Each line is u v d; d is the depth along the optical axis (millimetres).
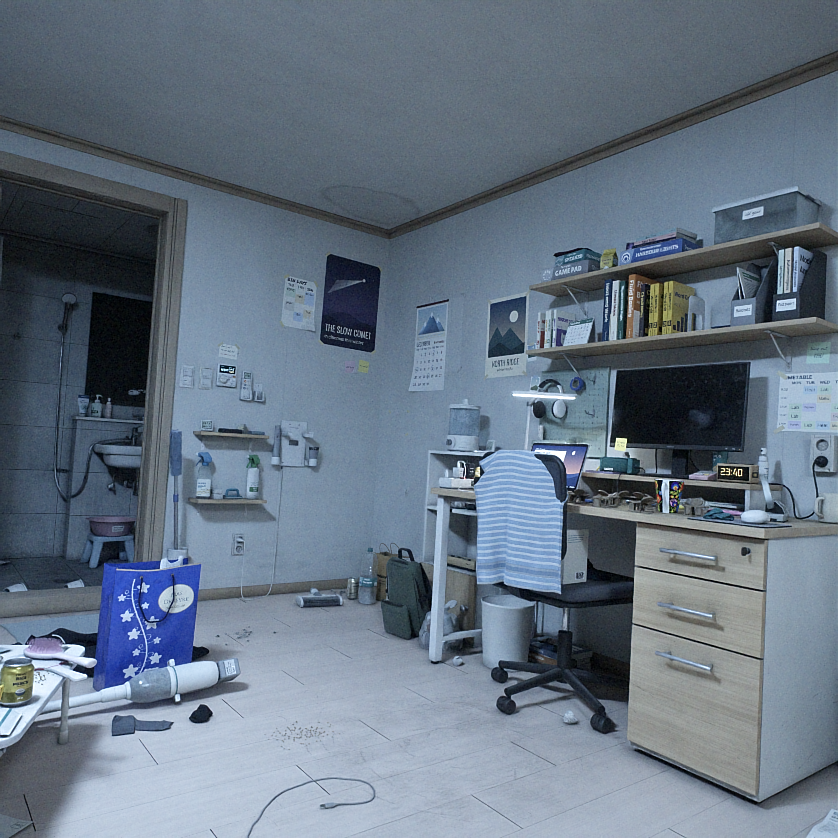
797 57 2325
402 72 2559
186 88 2769
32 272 4658
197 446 3692
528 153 3177
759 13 2113
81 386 4844
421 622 3181
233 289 3813
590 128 2904
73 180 3308
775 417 2393
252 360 3881
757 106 2527
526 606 2934
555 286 3040
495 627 2785
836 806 1809
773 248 2352
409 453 4108
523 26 2244
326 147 3239
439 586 2832
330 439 4188
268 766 1847
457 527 3566
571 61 2425
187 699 2287
